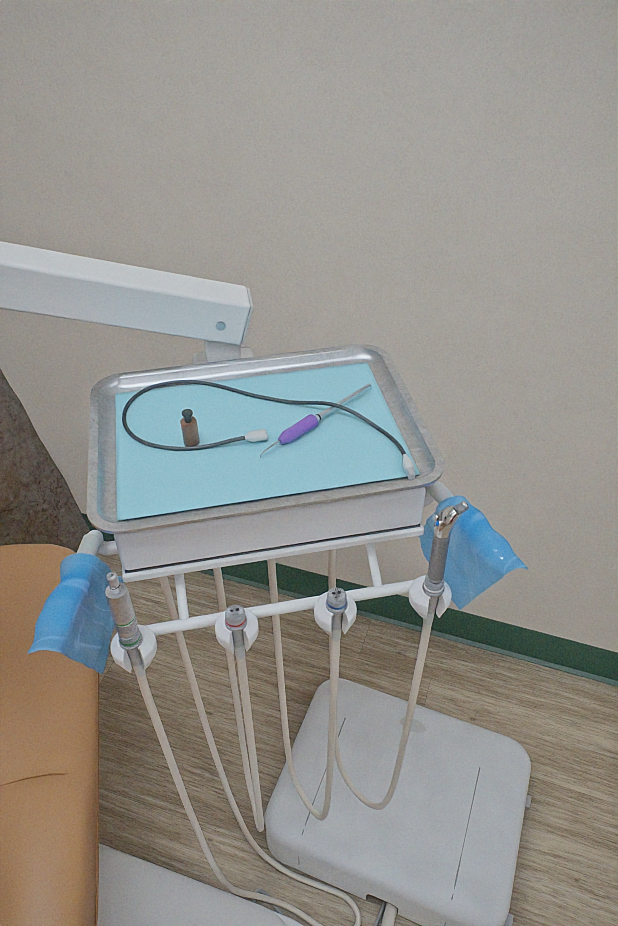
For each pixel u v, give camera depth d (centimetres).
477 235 109.7
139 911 112.4
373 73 100.1
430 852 126.4
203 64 106.8
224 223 122.5
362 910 132.1
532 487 137.6
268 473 73.7
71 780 95.9
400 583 77.9
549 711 160.3
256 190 116.7
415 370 129.0
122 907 112.7
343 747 140.3
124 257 133.9
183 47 106.2
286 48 101.7
